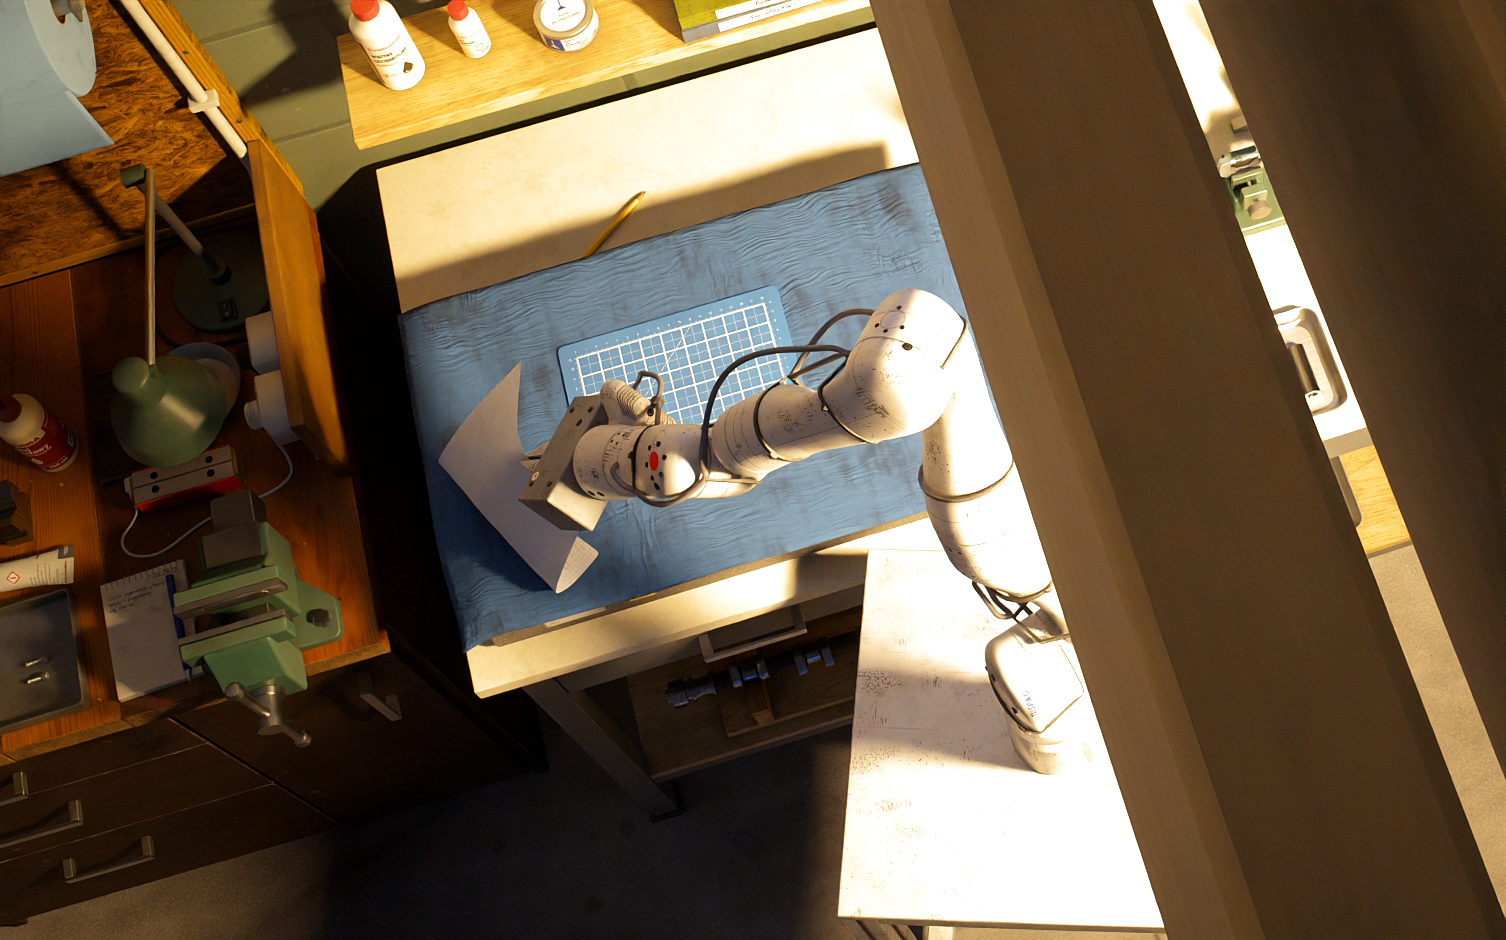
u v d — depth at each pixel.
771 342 2.641
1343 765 0.257
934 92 0.349
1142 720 0.297
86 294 2.798
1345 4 0.372
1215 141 2.875
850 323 2.655
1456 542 0.405
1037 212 0.291
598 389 2.613
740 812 3.354
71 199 2.695
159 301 2.793
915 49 0.368
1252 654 0.264
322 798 3.110
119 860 3.076
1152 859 0.377
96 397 2.720
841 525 2.536
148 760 2.775
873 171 2.856
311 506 2.664
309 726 2.845
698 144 2.876
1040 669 2.115
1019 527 2.004
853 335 2.648
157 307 2.789
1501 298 0.331
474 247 2.807
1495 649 0.398
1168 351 0.282
